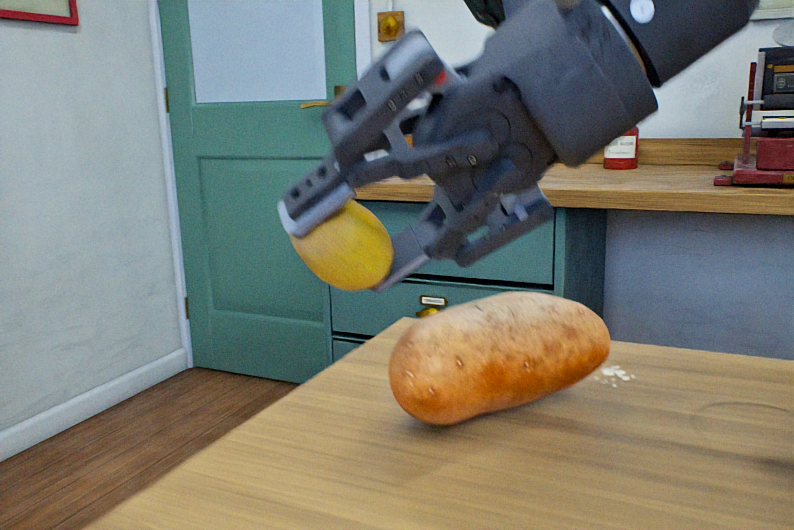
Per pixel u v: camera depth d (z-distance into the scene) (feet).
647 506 1.011
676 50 0.998
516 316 1.272
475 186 1.157
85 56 7.740
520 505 1.022
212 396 8.570
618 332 6.992
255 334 8.950
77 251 7.833
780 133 5.095
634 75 0.980
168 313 9.179
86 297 7.988
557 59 0.983
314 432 1.264
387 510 1.019
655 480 1.078
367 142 1.016
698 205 4.606
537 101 0.996
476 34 6.952
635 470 1.108
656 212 6.601
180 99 8.654
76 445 7.423
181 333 9.412
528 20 1.020
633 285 6.833
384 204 5.678
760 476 1.081
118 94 8.186
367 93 0.998
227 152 8.528
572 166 1.090
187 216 9.003
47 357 7.585
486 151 1.069
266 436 1.254
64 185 7.619
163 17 8.498
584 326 1.294
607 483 1.073
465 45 7.022
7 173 7.015
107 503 6.322
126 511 1.034
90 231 7.971
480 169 1.133
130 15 8.259
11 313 7.166
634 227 6.713
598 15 0.968
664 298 6.737
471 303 1.310
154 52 8.606
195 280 9.177
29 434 7.387
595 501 1.027
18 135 7.092
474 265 5.464
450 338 1.202
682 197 4.637
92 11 7.779
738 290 6.447
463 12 6.960
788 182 4.591
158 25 8.547
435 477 1.103
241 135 8.390
